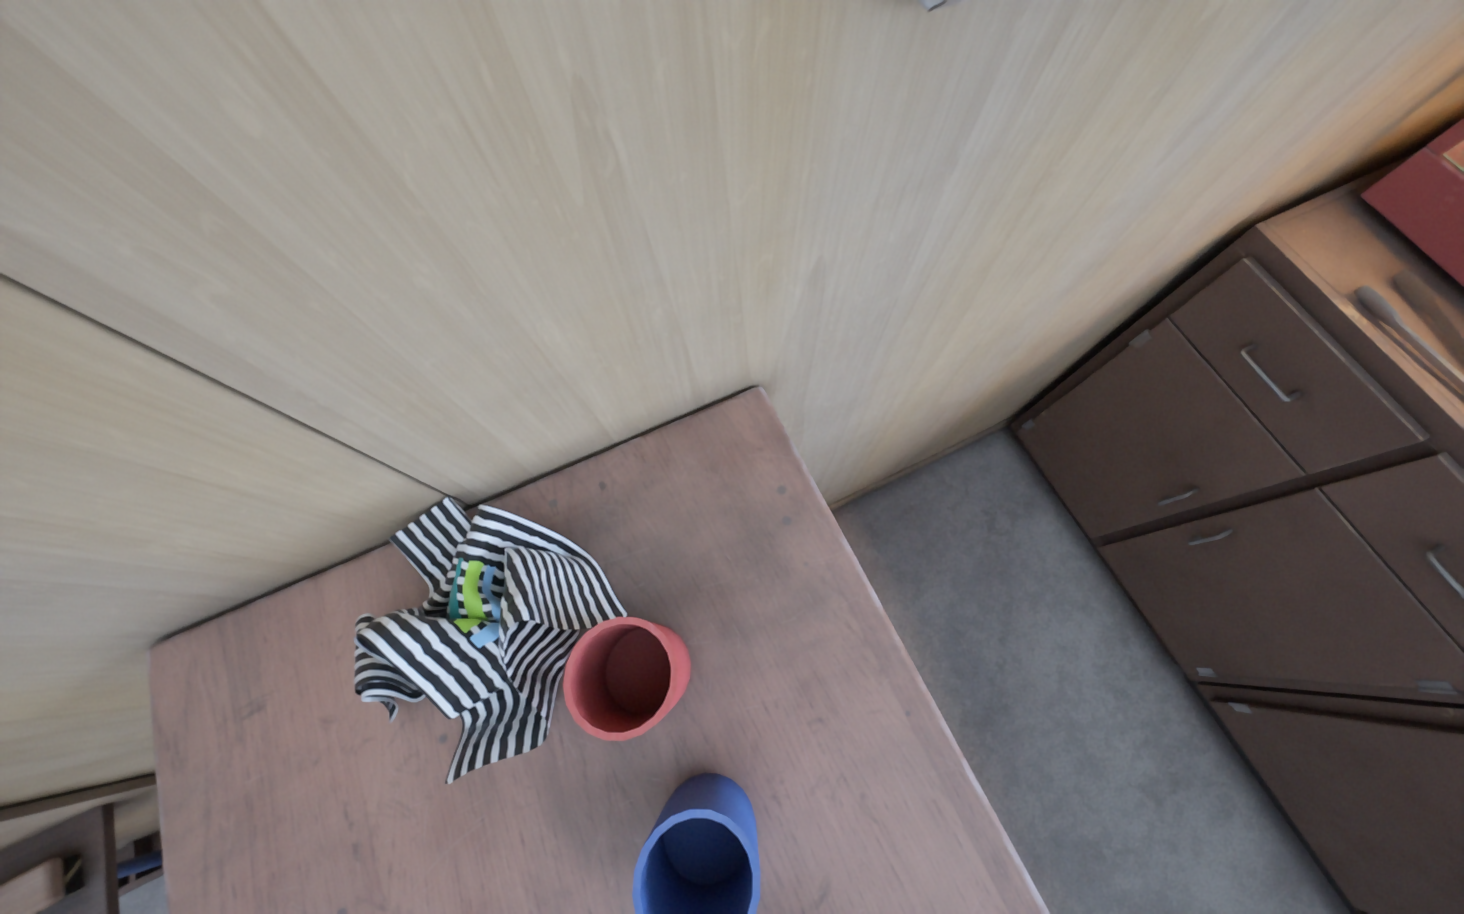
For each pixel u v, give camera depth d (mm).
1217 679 1257
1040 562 1529
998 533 1557
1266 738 1174
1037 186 455
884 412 879
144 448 275
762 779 417
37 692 440
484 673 389
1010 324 768
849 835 405
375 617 411
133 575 362
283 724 425
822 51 251
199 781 411
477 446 415
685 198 292
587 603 432
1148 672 1429
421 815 405
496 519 407
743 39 229
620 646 446
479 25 184
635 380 435
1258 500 993
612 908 387
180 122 171
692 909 351
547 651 410
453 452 407
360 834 400
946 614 1473
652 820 407
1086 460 1328
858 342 575
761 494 500
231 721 425
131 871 1014
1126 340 1108
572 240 282
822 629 458
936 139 343
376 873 392
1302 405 846
